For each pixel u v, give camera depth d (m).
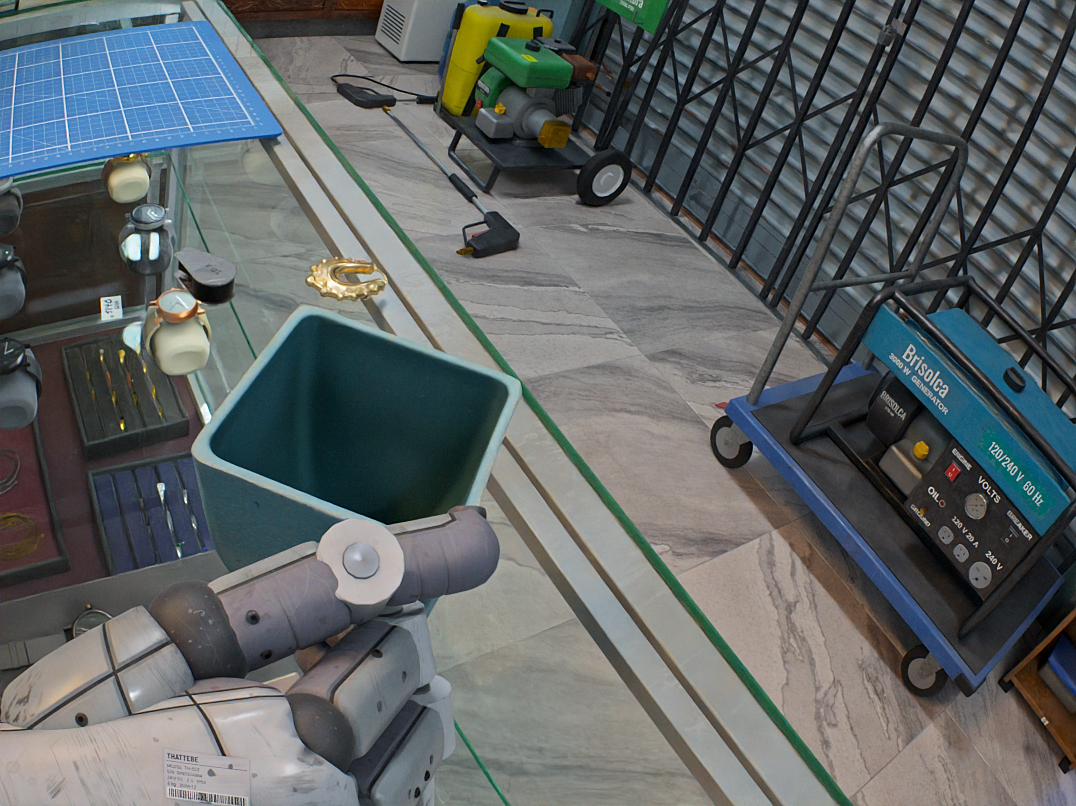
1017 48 1.764
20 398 0.558
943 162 1.963
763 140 2.466
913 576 1.557
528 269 2.341
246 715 0.121
